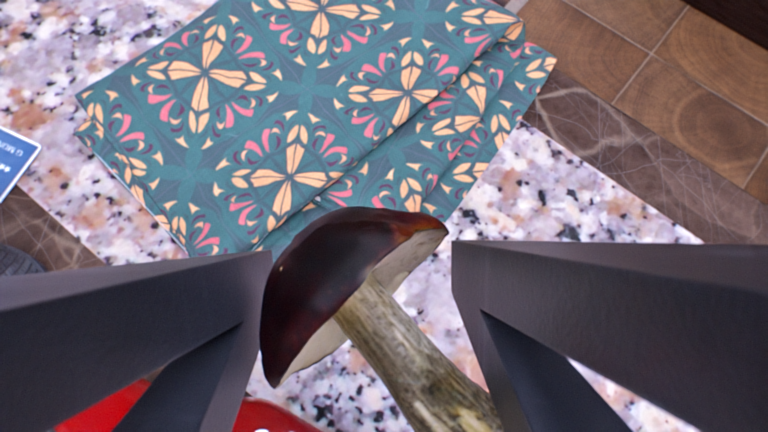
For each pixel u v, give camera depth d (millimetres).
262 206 304
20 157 331
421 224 84
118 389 52
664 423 290
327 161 313
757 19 1320
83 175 330
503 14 338
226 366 79
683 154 346
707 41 1368
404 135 330
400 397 85
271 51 342
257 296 93
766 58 1355
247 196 311
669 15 1393
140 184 322
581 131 350
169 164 322
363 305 86
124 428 71
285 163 316
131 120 324
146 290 57
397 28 350
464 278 95
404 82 333
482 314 86
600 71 1330
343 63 341
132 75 331
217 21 344
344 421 286
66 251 314
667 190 337
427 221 85
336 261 76
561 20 1379
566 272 55
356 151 316
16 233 317
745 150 1266
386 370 85
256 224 301
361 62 342
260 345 83
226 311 79
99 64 356
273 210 303
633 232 326
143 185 320
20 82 350
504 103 349
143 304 57
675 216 331
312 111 329
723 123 1289
